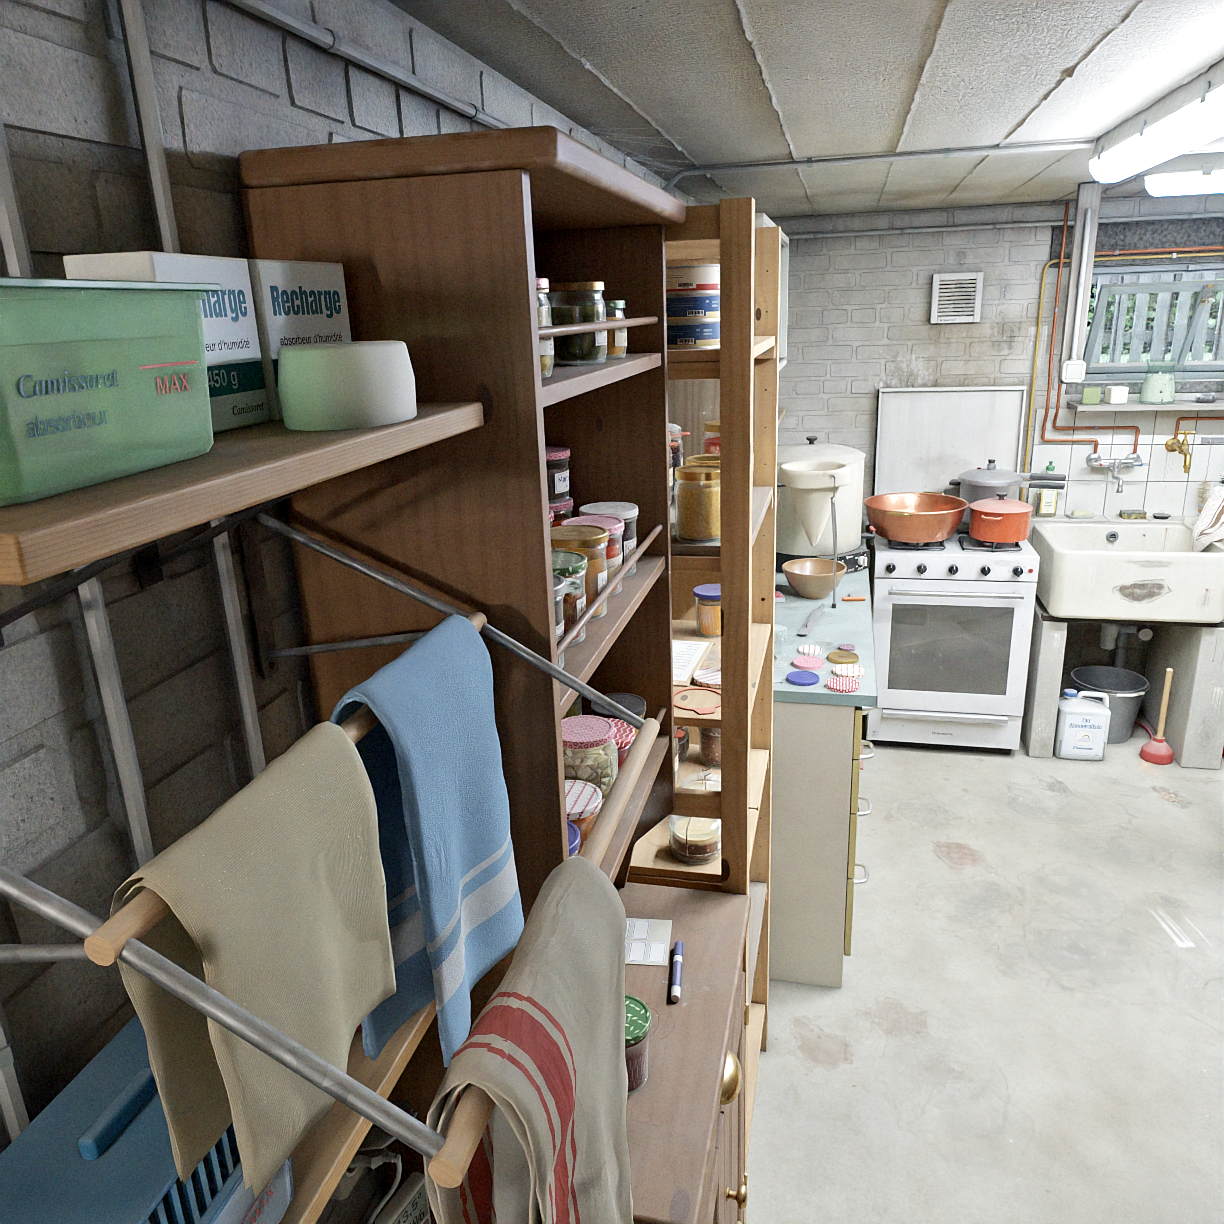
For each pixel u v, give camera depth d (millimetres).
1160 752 3728
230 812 478
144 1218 518
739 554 1427
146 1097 591
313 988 516
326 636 903
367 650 898
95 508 375
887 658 3791
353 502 853
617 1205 643
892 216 3860
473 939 772
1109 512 4001
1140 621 3582
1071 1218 1922
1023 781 3645
